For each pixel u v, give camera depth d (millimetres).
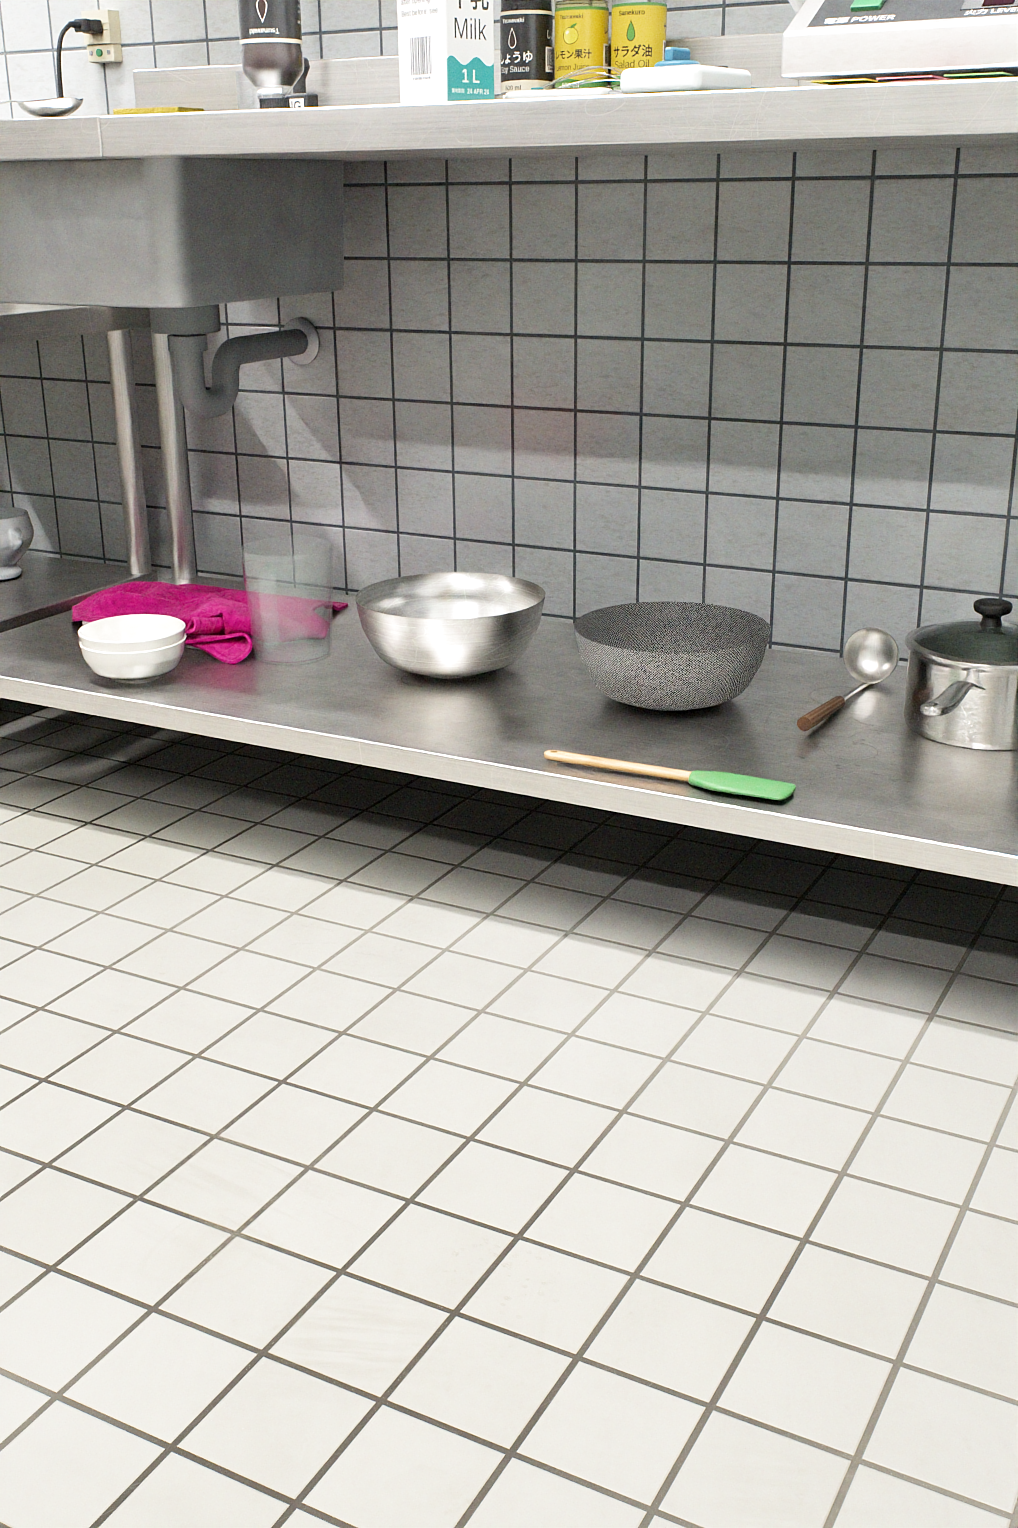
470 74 1564
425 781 2185
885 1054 1489
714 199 1967
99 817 2076
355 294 2255
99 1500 996
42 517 2683
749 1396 1073
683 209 1989
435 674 1923
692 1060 1483
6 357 2611
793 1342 1122
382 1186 1302
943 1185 1294
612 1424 1050
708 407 2053
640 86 1371
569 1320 1146
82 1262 1216
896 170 1854
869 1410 1060
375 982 1636
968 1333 1129
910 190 1853
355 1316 1153
